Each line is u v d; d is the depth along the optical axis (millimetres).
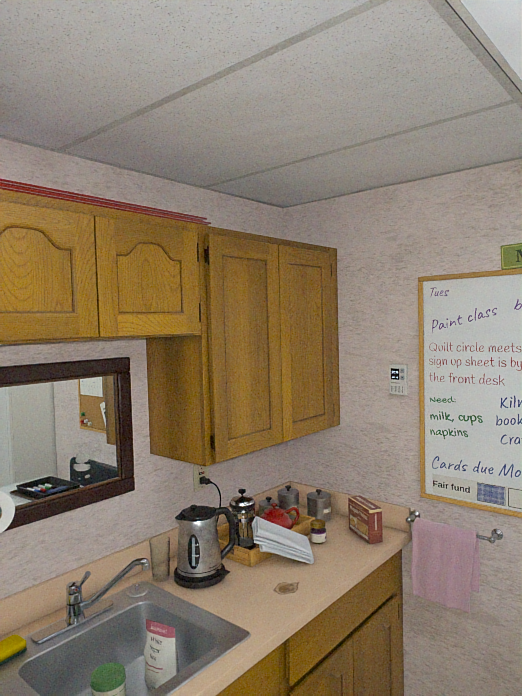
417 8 910
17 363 1505
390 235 2103
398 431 2128
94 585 1683
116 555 1746
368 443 2222
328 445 2356
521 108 1354
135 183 1812
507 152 1716
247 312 1805
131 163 1728
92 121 1369
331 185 2075
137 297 1451
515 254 1784
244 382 1797
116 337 1416
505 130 1514
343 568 1809
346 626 1768
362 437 2239
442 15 930
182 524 1721
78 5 876
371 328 2182
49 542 1586
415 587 2028
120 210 1421
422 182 2005
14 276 1190
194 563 1700
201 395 1675
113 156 1653
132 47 1012
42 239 1240
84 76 1123
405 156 1730
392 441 2148
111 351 1746
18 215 1187
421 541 2001
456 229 1930
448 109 1351
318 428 2136
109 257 1372
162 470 1918
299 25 952
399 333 2101
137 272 1450
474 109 1356
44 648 1395
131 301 1436
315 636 1624
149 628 1478
